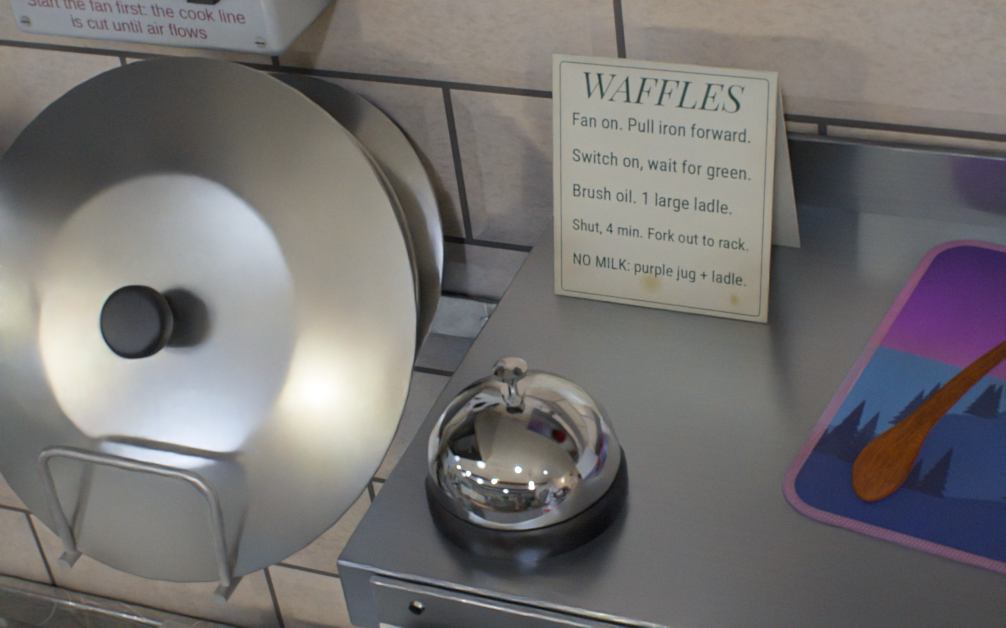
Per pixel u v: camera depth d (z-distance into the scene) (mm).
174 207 867
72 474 897
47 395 898
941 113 850
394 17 933
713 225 818
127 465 850
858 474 726
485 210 991
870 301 831
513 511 709
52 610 1376
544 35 905
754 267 818
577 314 849
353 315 839
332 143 845
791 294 842
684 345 821
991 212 862
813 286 845
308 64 976
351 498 847
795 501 728
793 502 728
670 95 802
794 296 841
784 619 679
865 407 770
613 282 849
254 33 882
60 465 900
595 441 720
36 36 1039
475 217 999
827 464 744
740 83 788
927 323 811
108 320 848
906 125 863
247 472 859
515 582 711
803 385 788
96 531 896
